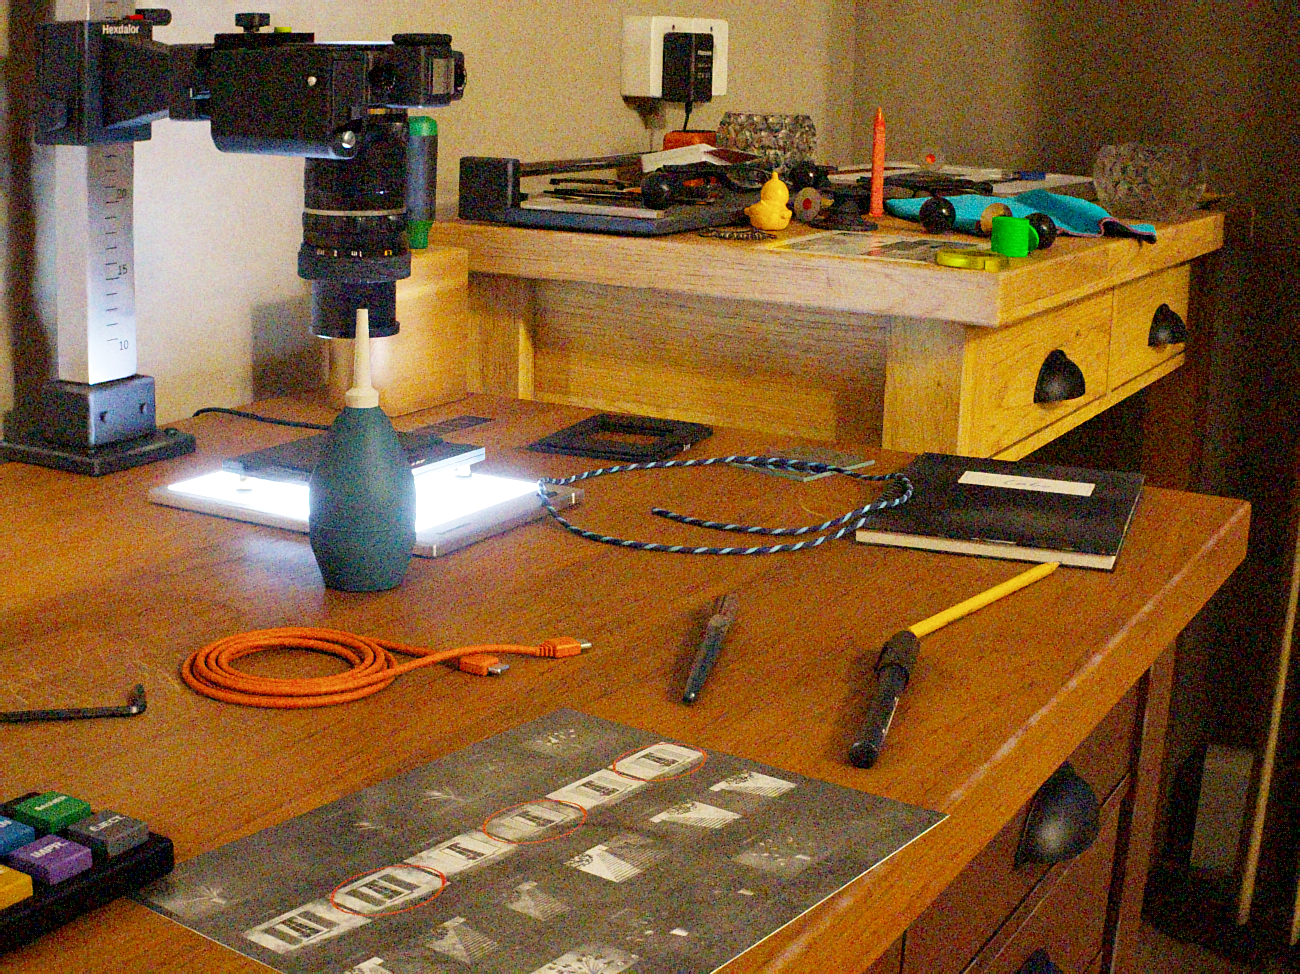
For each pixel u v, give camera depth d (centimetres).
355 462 91.8
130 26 114.7
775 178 156.2
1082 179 215.4
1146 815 119.5
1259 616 226.0
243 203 141.6
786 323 146.8
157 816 65.7
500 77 169.5
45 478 115.0
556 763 72.2
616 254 147.2
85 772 69.3
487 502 108.4
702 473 121.1
